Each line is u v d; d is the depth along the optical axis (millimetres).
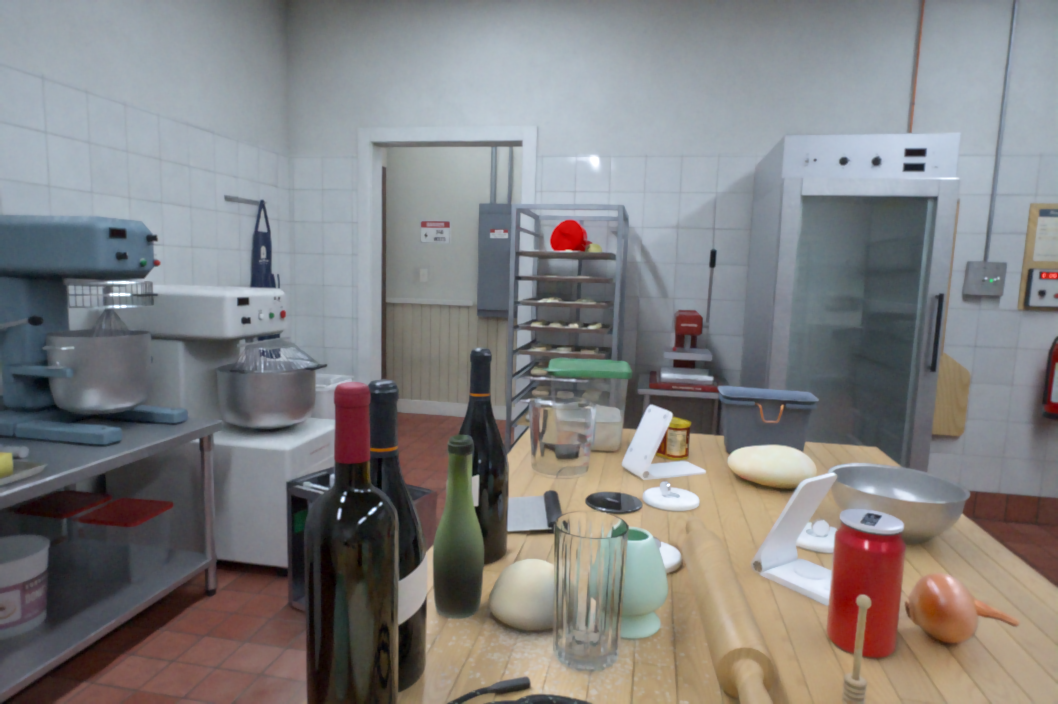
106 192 2874
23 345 2283
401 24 4020
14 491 1733
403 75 4055
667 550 953
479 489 898
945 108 3522
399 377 6008
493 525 912
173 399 2800
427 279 5843
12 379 2195
